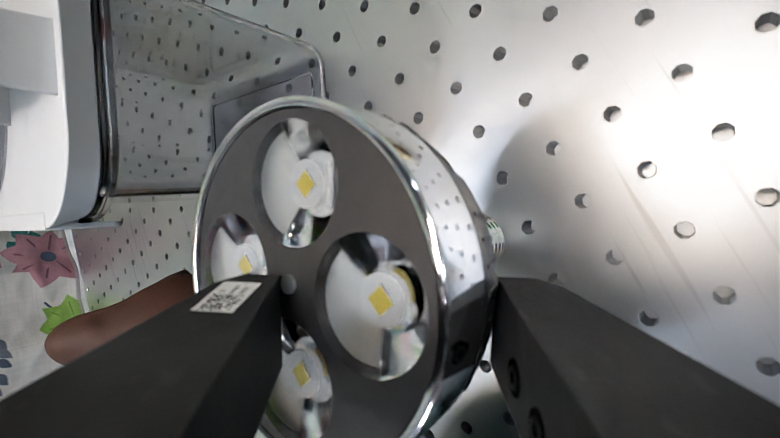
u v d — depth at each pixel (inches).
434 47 8.62
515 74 7.45
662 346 3.13
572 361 2.92
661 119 6.16
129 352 3.01
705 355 5.99
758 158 5.53
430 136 8.60
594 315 3.57
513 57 7.46
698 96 5.88
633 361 2.94
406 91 8.90
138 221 17.52
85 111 5.88
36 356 19.89
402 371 3.50
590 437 2.36
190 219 14.83
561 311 3.63
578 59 6.99
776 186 5.44
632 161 6.42
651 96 6.22
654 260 6.31
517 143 7.50
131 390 2.61
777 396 5.54
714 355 5.92
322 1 10.39
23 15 5.45
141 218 17.32
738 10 5.58
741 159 5.63
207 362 2.89
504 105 7.61
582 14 6.74
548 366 2.96
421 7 8.57
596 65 6.65
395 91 9.08
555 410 2.83
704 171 5.88
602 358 2.97
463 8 8.00
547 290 4.04
